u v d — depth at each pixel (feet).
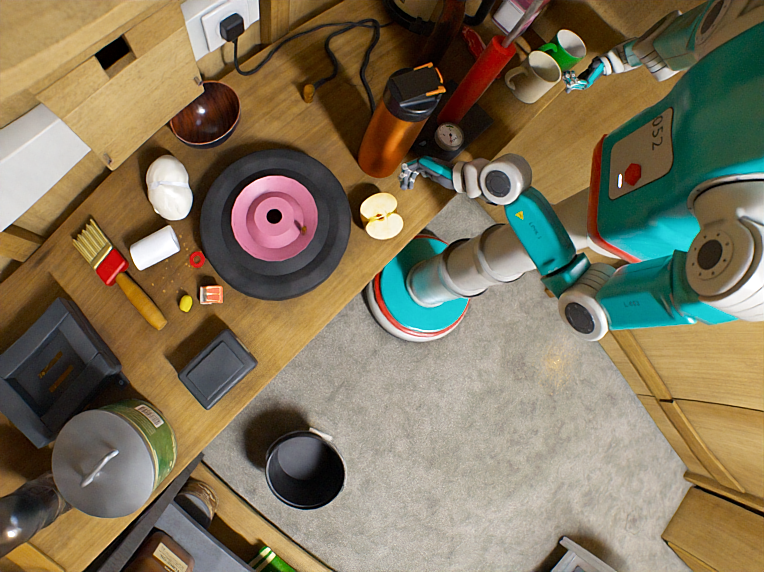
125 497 1.459
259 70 2.300
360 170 2.348
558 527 5.457
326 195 2.151
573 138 3.572
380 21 2.509
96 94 1.014
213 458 4.661
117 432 1.493
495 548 5.222
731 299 0.946
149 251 1.930
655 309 1.293
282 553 4.301
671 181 1.212
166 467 1.738
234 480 4.677
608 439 5.794
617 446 5.821
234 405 2.065
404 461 5.131
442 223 5.603
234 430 4.764
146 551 2.569
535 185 4.538
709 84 1.073
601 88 2.895
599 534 5.594
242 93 2.263
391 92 1.594
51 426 1.658
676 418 5.193
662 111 1.331
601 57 2.383
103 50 1.313
